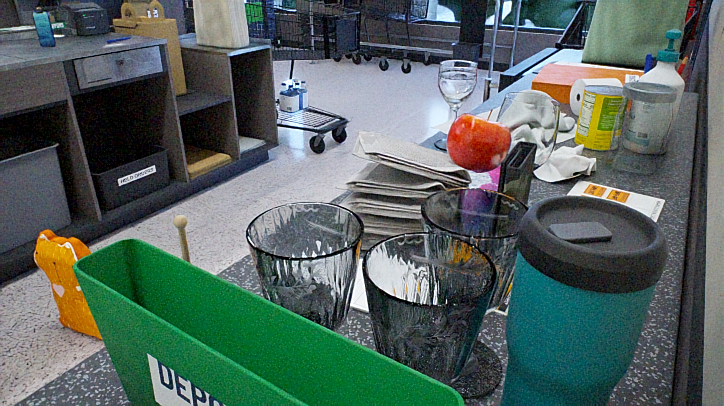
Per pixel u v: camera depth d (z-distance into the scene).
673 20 1.565
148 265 0.365
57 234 2.188
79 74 2.056
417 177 0.590
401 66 5.666
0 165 1.943
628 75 1.255
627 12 1.587
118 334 0.332
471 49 4.850
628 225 0.306
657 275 0.271
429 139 0.952
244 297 0.309
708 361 0.347
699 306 0.427
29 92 1.912
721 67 0.920
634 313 0.278
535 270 0.289
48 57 1.943
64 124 2.132
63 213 2.220
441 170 0.564
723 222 0.445
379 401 0.269
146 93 2.578
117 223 2.459
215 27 2.785
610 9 1.634
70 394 0.400
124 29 2.661
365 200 0.586
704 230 0.538
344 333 0.466
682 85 0.829
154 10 4.445
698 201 0.663
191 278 0.337
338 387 0.285
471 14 4.920
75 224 2.269
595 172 0.810
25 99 1.906
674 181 0.778
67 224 2.251
